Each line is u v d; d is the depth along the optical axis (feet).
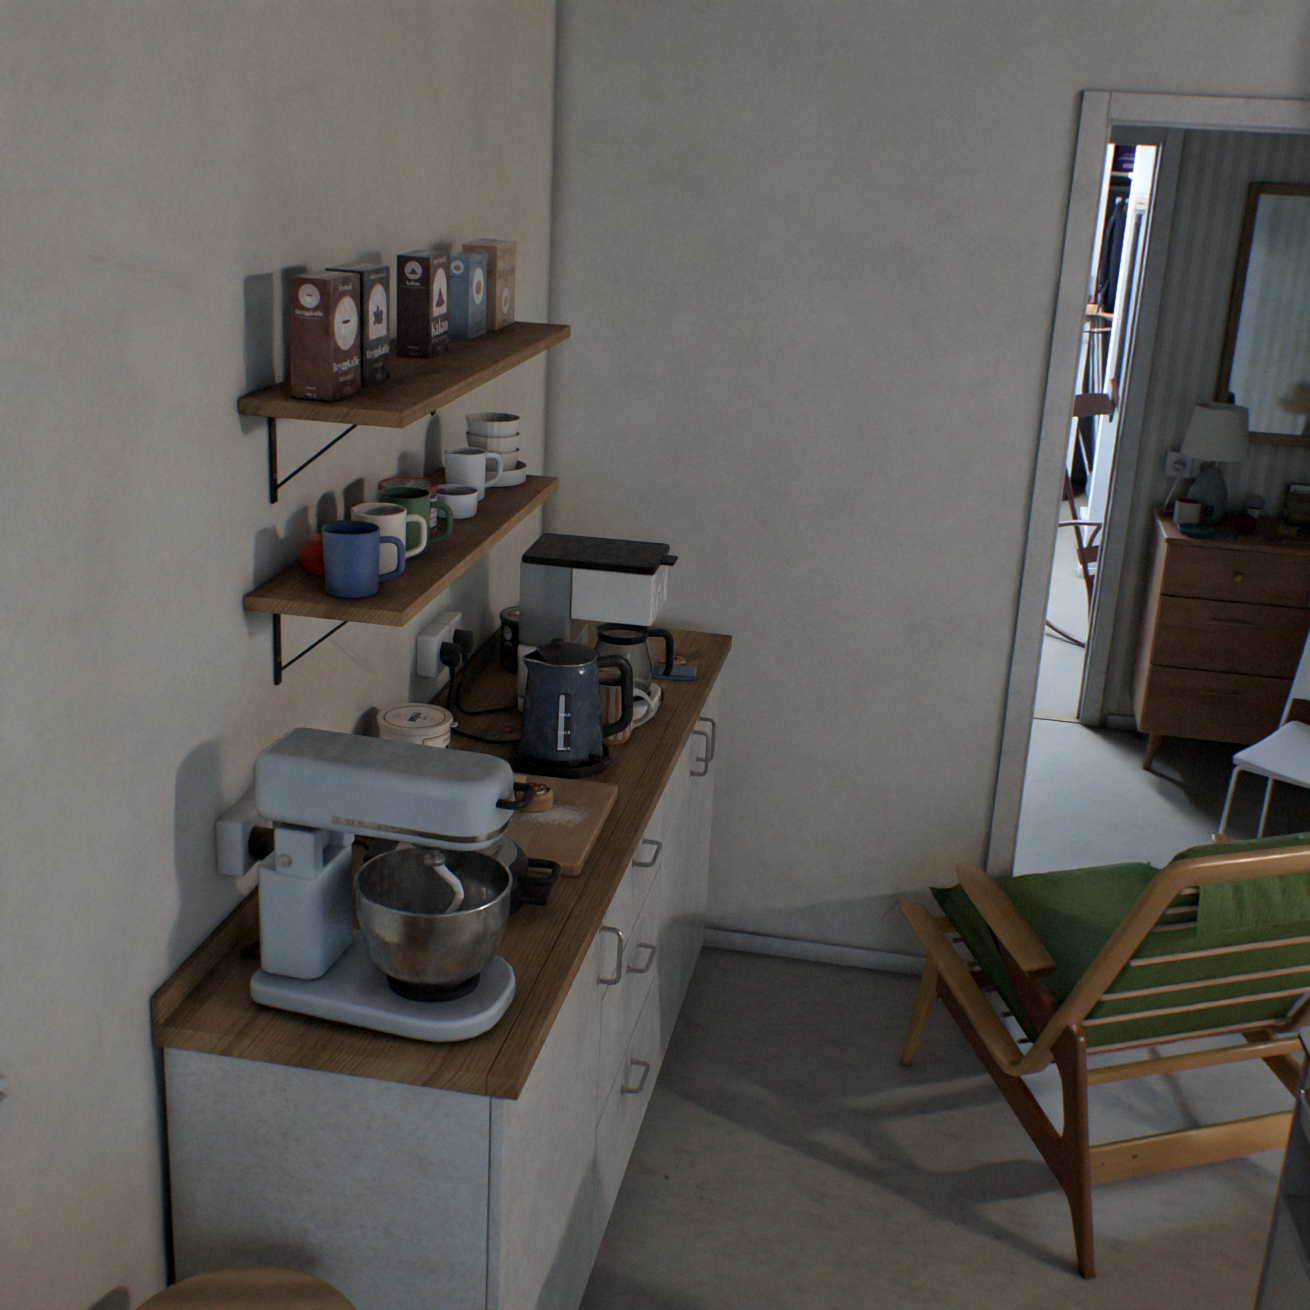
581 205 12.460
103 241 6.097
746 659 13.311
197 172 6.773
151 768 6.934
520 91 11.331
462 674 10.781
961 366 12.294
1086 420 32.409
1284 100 11.312
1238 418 17.565
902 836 13.522
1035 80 11.603
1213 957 10.300
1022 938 10.796
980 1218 10.843
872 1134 11.669
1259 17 11.220
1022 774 13.164
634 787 9.881
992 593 12.769
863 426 12.566
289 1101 7.188
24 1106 6.198
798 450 12.716
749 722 13.471
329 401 7.373
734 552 13.059
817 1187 11.069
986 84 11.671
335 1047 7.080
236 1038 7.120
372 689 9.609
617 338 12.716
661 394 12.784
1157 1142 10.540
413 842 6.996
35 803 6.045
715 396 12.710
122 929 6.829
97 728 6.442
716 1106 11.901
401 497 8.534
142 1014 7.096
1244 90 11.373
